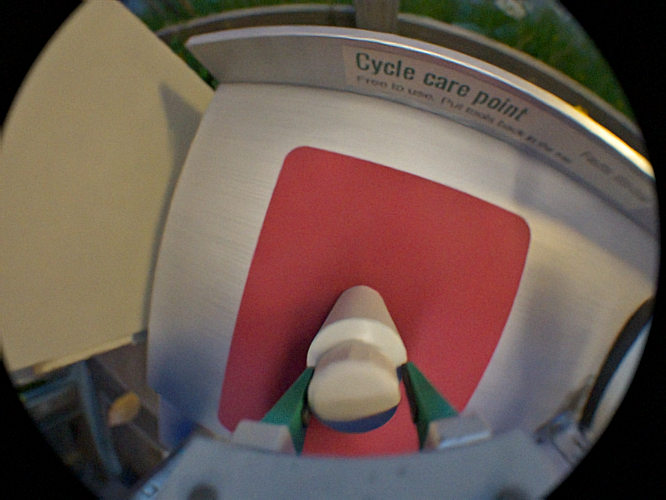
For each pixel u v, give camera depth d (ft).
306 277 0.761
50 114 0.383
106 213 0.757
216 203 0.845
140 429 4.495
